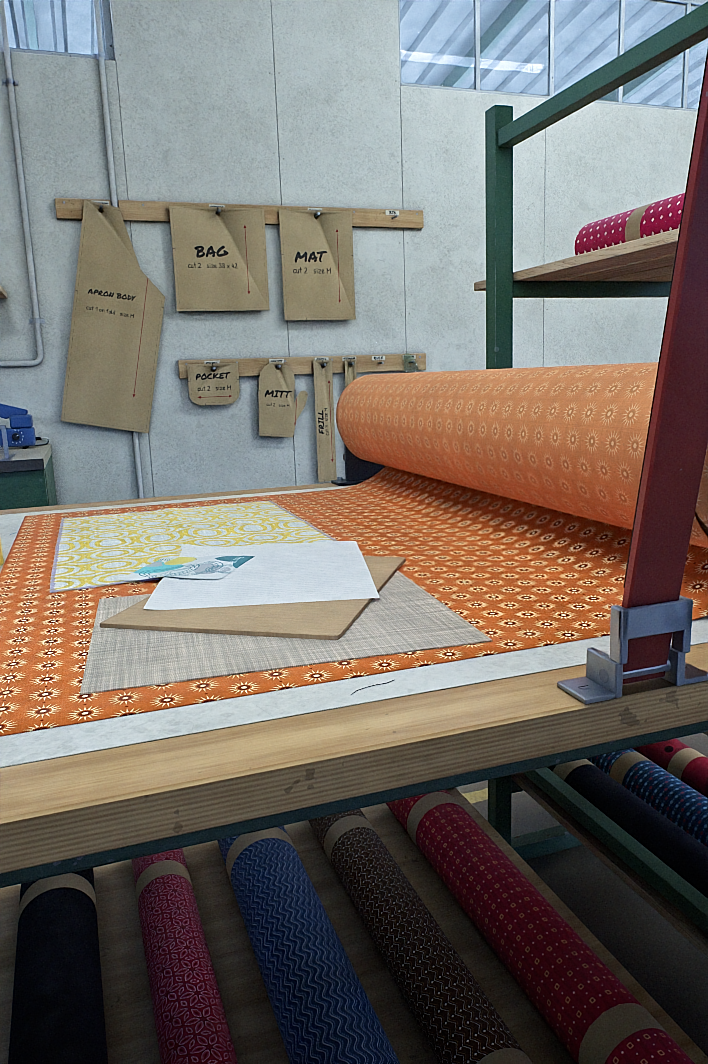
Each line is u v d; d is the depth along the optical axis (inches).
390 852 57.64
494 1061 35.59
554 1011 39.47
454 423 38.66
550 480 31.78
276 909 45.17
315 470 129.71
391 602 28.30
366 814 62.75
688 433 17.95
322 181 121.99
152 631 26.01
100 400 115.76
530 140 132.10
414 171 126.49
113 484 119.56
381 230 126.39
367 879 49.27
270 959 42.49
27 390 113.39
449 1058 37.15
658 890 48.80
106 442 118.18
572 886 66.85
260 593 29.53
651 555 18.86
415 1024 42.31
